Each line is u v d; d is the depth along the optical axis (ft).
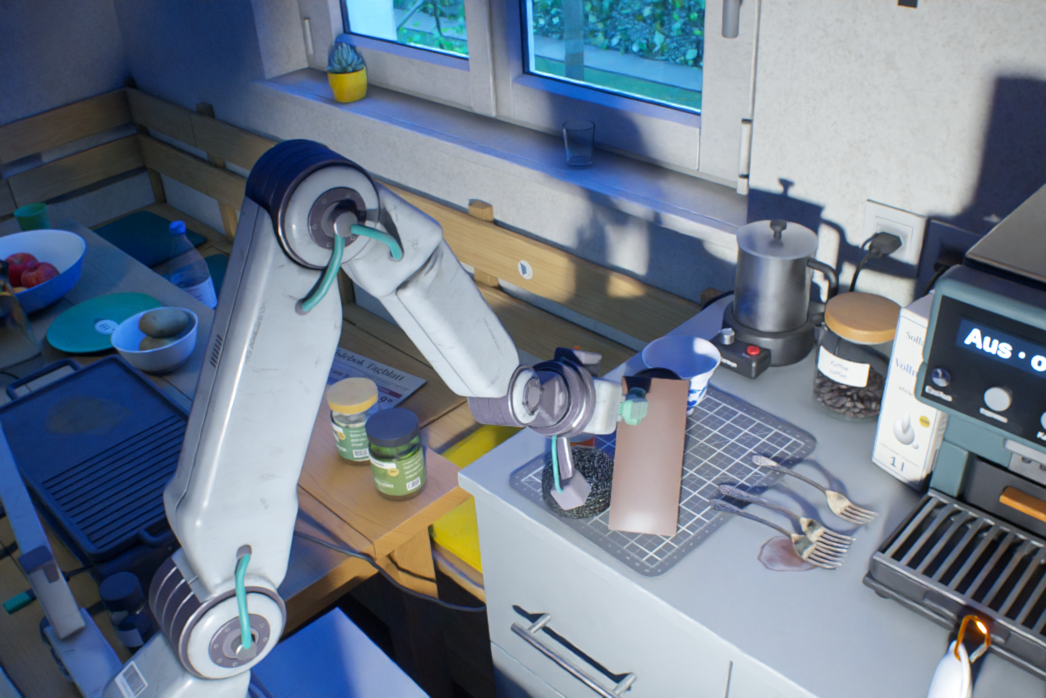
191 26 7.667
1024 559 2.881
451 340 2.162
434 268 2.063
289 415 1.981
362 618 6.813
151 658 2.161
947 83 3.532
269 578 2.123
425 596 4.268
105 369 4.594
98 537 3.569
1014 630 2.562
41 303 5.606
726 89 4.672
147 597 3.620
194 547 1.965
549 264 5.459
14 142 8.247
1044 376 2.229
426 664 4.839
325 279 1.848
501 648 4.031
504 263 5.758
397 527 4.019
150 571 3.586
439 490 4.197
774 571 3.023
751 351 3.871
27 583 3.824
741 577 3.011
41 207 6.558
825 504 3.268
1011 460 2.797
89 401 4.360
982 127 3.508
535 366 2.700
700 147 4.950
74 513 3.692
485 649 5.508
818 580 2.978
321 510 4.126
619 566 3.084
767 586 2.971
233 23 7.159
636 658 3.273
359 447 4.292
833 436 3.578
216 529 1.972
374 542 3.949
